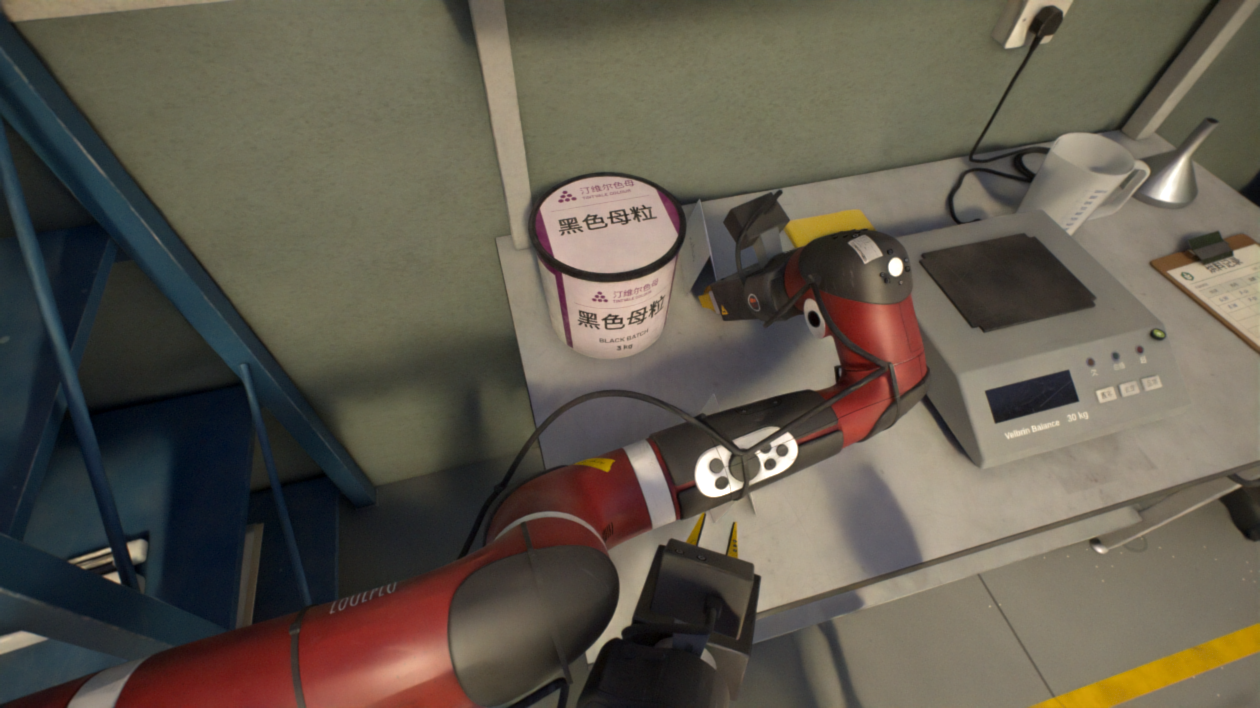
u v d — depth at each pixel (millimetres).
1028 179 1141
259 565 1341
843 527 732
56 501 997
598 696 414
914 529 732
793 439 583
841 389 626
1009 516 743
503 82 779
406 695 372
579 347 870
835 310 616
